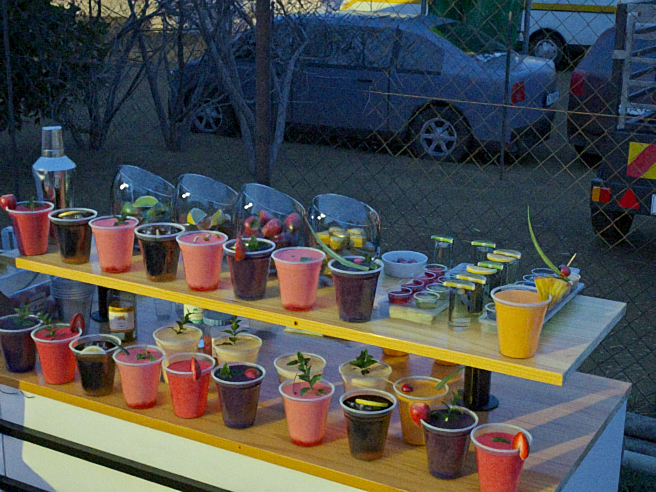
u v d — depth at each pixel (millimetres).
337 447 1764
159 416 1868
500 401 1953
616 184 5804
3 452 2100
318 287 1951
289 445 1769
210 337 2097
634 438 3706
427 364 2120
